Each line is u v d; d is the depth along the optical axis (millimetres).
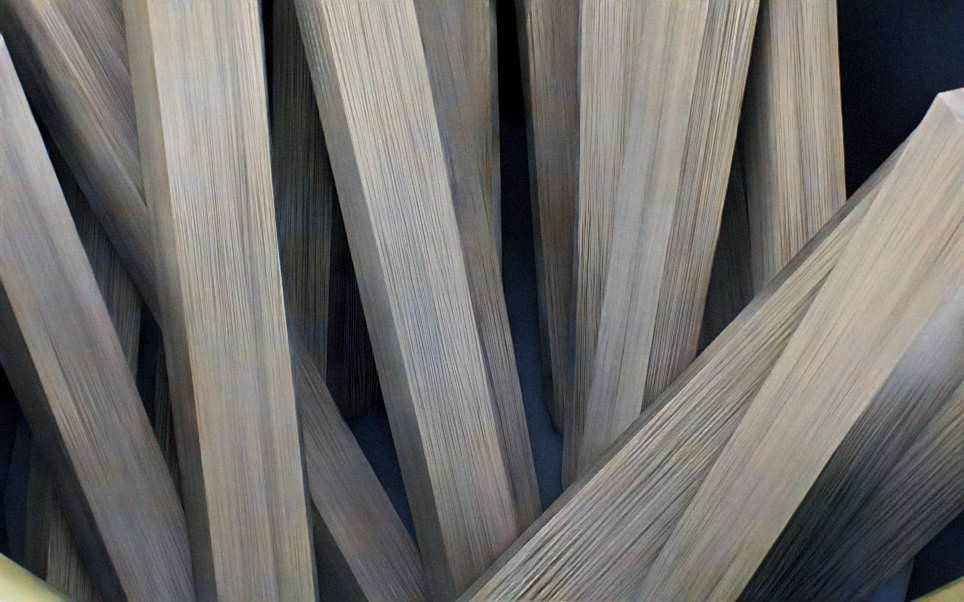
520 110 545
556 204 461
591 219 442
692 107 413
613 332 439
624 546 426
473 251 435
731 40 411
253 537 417
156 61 375
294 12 419
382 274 404
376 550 448
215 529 414
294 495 417
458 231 432
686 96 412
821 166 430
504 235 528
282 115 428
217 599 420
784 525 359
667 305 430
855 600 404
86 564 435
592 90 429
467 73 416
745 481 366
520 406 455
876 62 469
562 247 466
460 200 428
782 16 419
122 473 417
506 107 545
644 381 435
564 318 475
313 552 432
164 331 409
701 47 408
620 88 428
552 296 472
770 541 365
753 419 357
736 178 452
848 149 492
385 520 448
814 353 336
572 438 468
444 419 420
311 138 429
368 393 488
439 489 426
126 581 425
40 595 293
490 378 450
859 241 316
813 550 375
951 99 290
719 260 463
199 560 425
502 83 538
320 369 452
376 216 398
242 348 401
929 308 306
